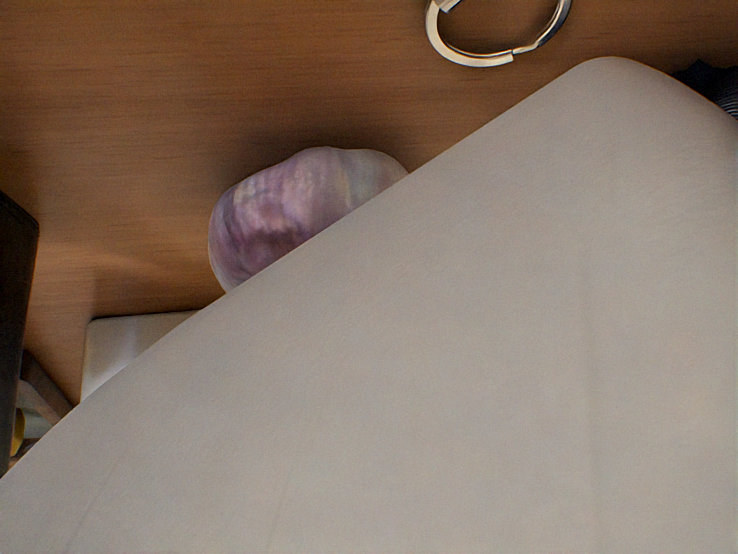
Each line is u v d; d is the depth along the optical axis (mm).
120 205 198
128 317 261
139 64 151
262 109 168
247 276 170
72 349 288
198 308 265
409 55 157
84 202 195
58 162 178
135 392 55
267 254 166
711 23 158
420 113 175
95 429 54
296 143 181
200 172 188
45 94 156
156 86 157
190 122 169
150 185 191
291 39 149
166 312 265
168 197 197
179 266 234
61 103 159
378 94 167
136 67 152
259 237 165
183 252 226
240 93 162
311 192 162
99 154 177
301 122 174
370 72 160
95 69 151
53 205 195
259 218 165
